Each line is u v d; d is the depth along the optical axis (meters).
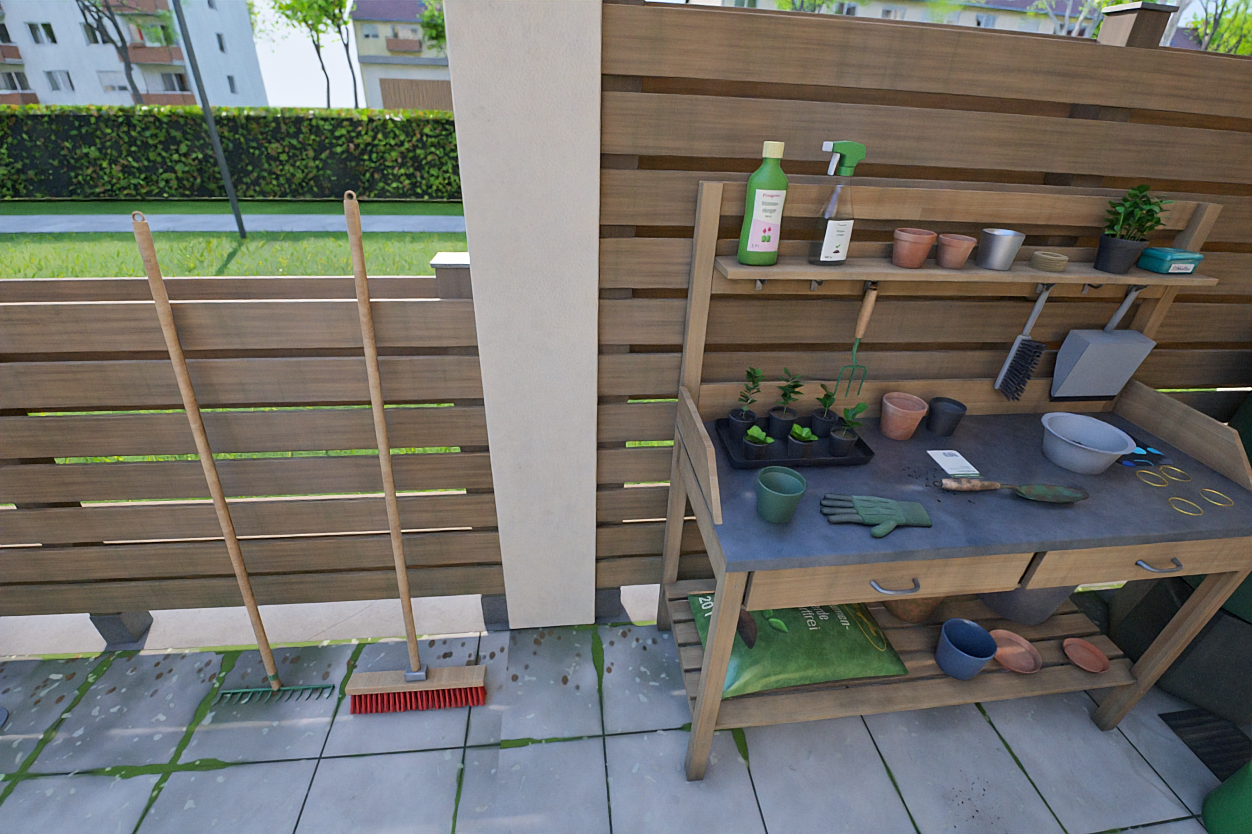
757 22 1.078
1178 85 1.222
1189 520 1.164
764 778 1.481
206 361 1.307
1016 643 1.602
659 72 1.105
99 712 1.554
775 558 1.027
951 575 1.117
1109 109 1.253
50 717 1.532
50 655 1.704
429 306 1.300
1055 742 1.585
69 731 1.501
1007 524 1.134
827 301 1.408
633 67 1.095
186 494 1.490
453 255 1.329
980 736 1.598
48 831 1.288
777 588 1.074
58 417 1.337
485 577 1.774
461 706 1.616
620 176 1.199
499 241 1.218
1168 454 1.404
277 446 1.445
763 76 1.129
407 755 1.499
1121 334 1.461
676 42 1.081
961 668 1.466
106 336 1.247
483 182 1.152
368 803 1.389
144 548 1.568
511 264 1.247
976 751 1.559
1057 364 1.510
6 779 1.381
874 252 1.303
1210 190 1.480
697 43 1.086
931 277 1.205
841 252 1.205
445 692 1.600
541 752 1.522
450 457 1.523
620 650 1.823
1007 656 1.562
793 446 1.295
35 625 1.811
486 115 1.089
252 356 1.425
